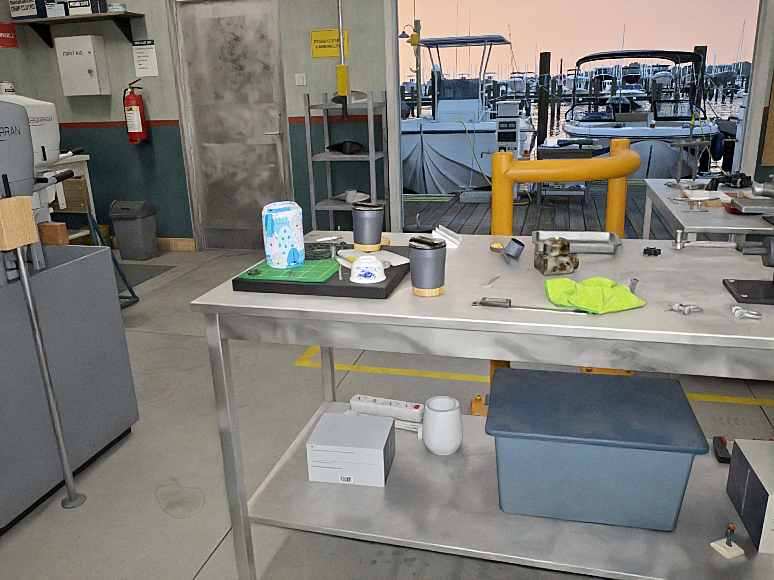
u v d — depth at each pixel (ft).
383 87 15.253
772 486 4.683
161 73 16.656
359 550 6.103
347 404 7.250
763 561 4.662
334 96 15.295
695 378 9.379
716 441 6.095
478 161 29.662
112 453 7.914
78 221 18.797
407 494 5.600
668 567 4.643
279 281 4.756
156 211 17.980
